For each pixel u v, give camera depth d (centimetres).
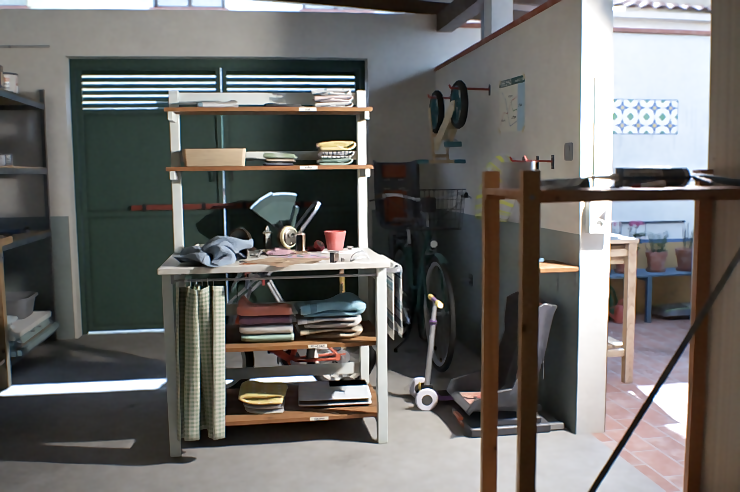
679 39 621.1
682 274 600.1
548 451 326.2
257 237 599.1
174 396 321.7
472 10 509.0
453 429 356.8
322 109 356.1
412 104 590.2
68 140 553.2
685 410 378.1
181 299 320.5
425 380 394.2
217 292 316.8
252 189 594.6
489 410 221.2
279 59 583.2
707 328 230.2
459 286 539.3
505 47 427.1
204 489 290.5
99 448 335.0
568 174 347.1
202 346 316.1
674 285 643.2
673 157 630.9
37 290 558.5
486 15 460.8
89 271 578.5
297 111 356.6
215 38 560.9
